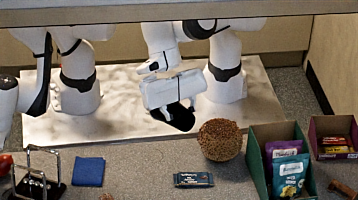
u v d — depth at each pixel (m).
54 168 2.656
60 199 2.549
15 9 1.869
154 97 2.378
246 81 3.153
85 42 2.841
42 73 2.472
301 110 4.500
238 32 4.529
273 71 4.767
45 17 1.896
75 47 2.791
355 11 2.089
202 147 2.702
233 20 2.855
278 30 4.583
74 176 2.618
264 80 3.170
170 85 2.412
